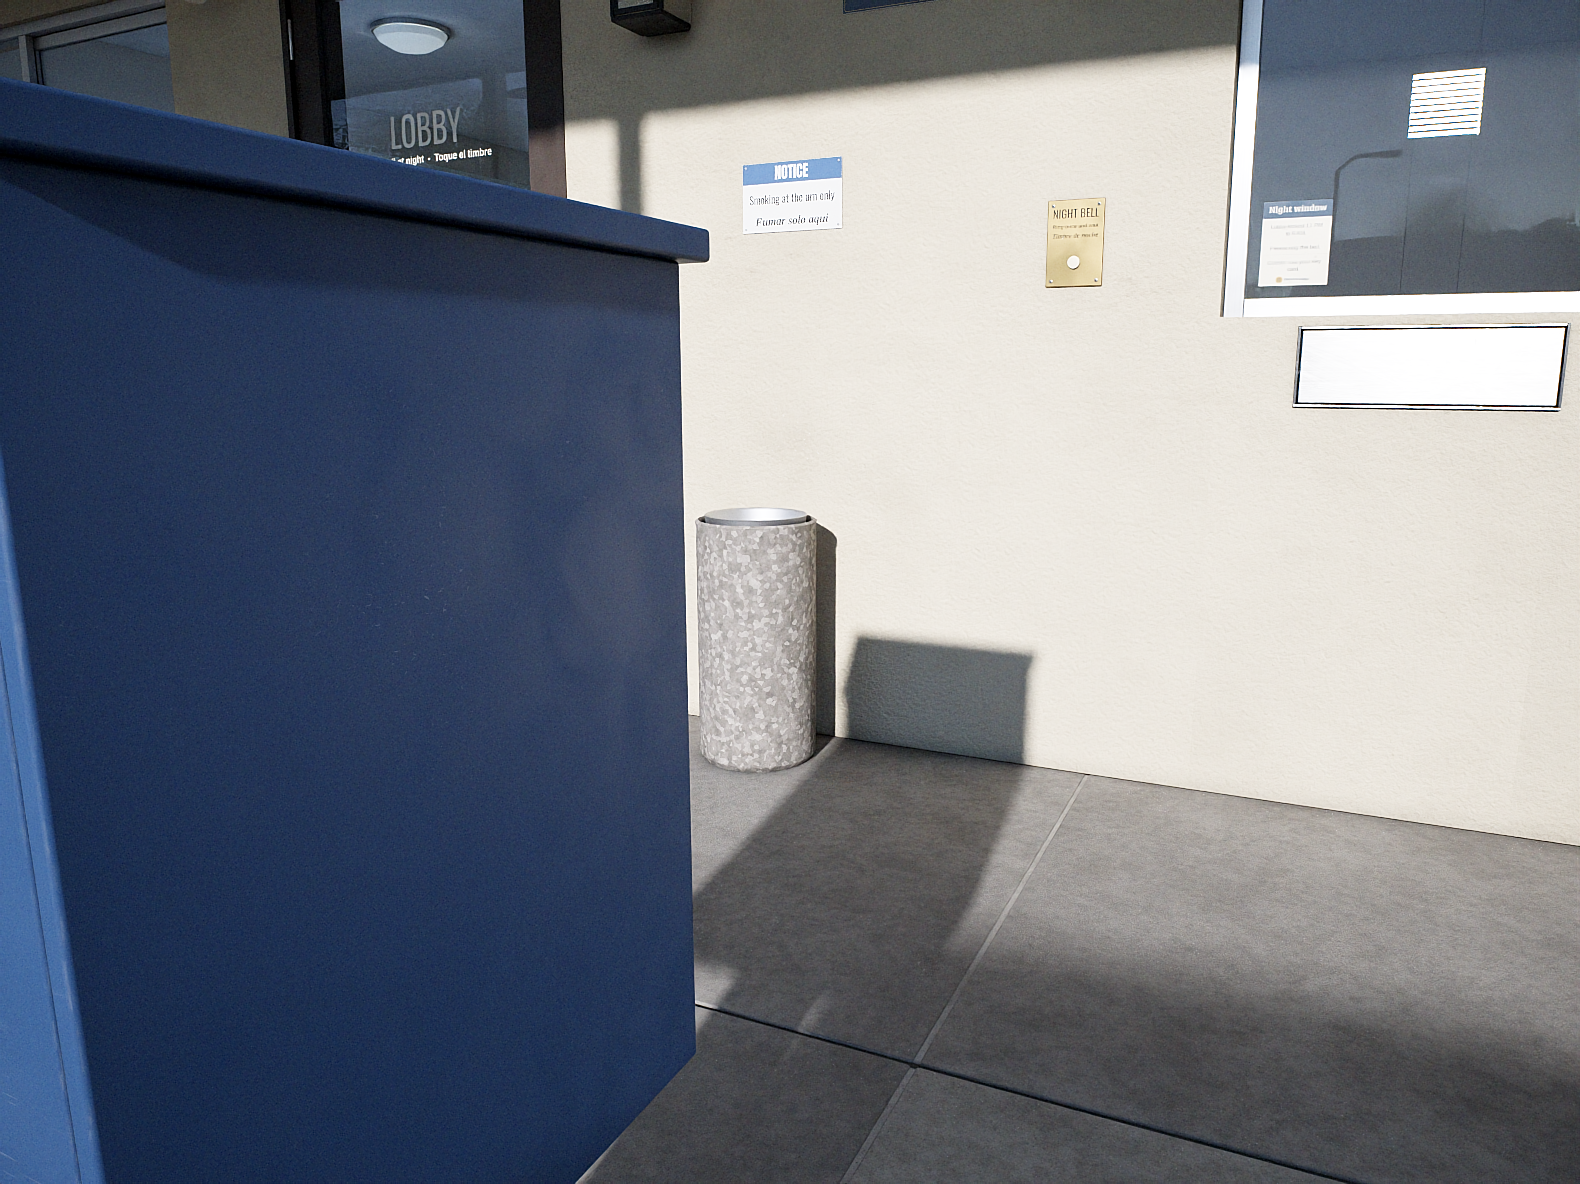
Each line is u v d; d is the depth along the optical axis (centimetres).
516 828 56.5
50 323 33.9
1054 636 252.3
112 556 36.2
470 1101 54.9
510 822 56.1
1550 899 192.2
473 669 52.7
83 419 35.0
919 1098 140.9
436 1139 52.8
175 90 343.2
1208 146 221.3
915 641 267.3
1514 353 204.0
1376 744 226.8
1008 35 234.1
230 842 41.2
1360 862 207.5
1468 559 214.0
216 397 39.2
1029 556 251.6
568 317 57.1
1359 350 214.9
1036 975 169.6
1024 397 245.9
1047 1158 129.9
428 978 51.5
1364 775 228.9
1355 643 225.3
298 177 40.4
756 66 259.6
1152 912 189.0
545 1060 60.3
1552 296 206.6
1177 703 242.9
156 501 37.5
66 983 36.0
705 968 172.0
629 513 63.6
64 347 34.3
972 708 263.9
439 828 51.4
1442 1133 133.4
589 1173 127.8
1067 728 254.7
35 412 33.7
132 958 37.9
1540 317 202.3
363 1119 48.4
